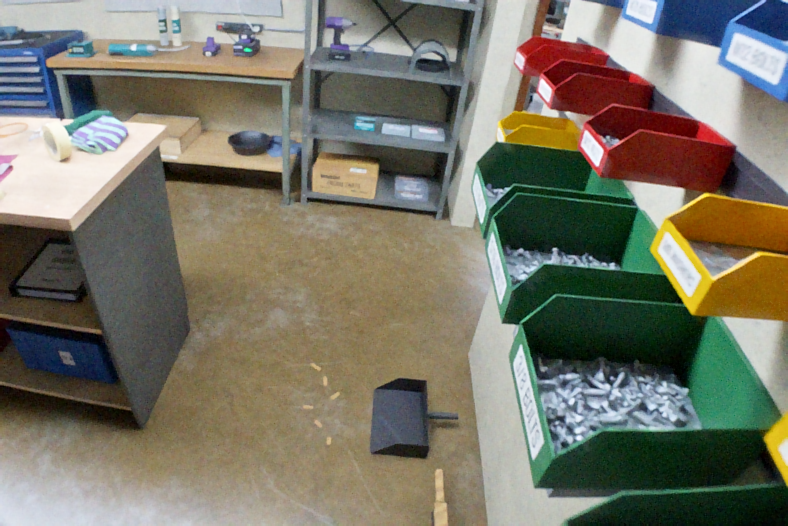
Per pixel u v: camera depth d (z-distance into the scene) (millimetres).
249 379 1926
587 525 430
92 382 1671
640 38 881
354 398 1907
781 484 392
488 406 1734
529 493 1220
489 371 1783
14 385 1604
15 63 2502
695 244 461
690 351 646
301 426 1776
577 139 1137
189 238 2656
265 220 2878
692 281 408
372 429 1797
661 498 397
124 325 1478
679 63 745
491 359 1776
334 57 2609
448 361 2117
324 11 2777
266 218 2896
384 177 3290
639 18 531
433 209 3038
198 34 2878
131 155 1385
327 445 1723
